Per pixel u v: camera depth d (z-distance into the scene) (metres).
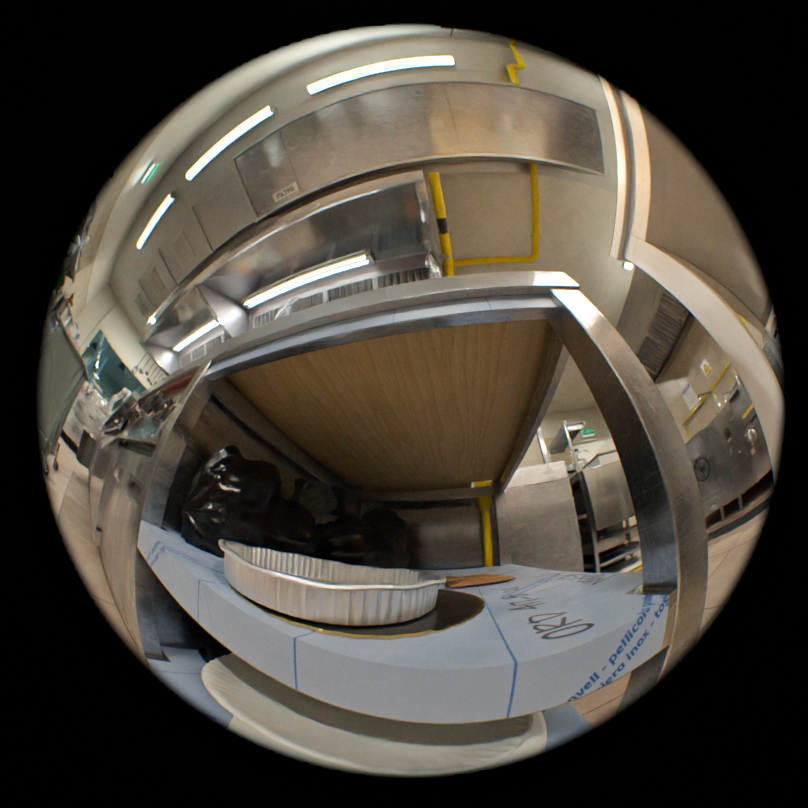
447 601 0.234
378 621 0.134
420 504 1.110
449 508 1.066
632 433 0.137
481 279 0.296
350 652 0.080
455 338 0.391
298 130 0.639
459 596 0.261
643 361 2.064
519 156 0.811
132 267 1.217
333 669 0.067
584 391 3.532
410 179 0.909
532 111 0.450
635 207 0.128
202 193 1.015
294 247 1.379
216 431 0.435
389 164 0.969
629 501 0.760
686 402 1.411
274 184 0.970
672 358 1.584
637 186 0.097
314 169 0.945
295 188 1.040
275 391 0.521
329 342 0.313
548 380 0.371
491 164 1.188
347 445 0.739
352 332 0.299
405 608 0.153
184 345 2.281
